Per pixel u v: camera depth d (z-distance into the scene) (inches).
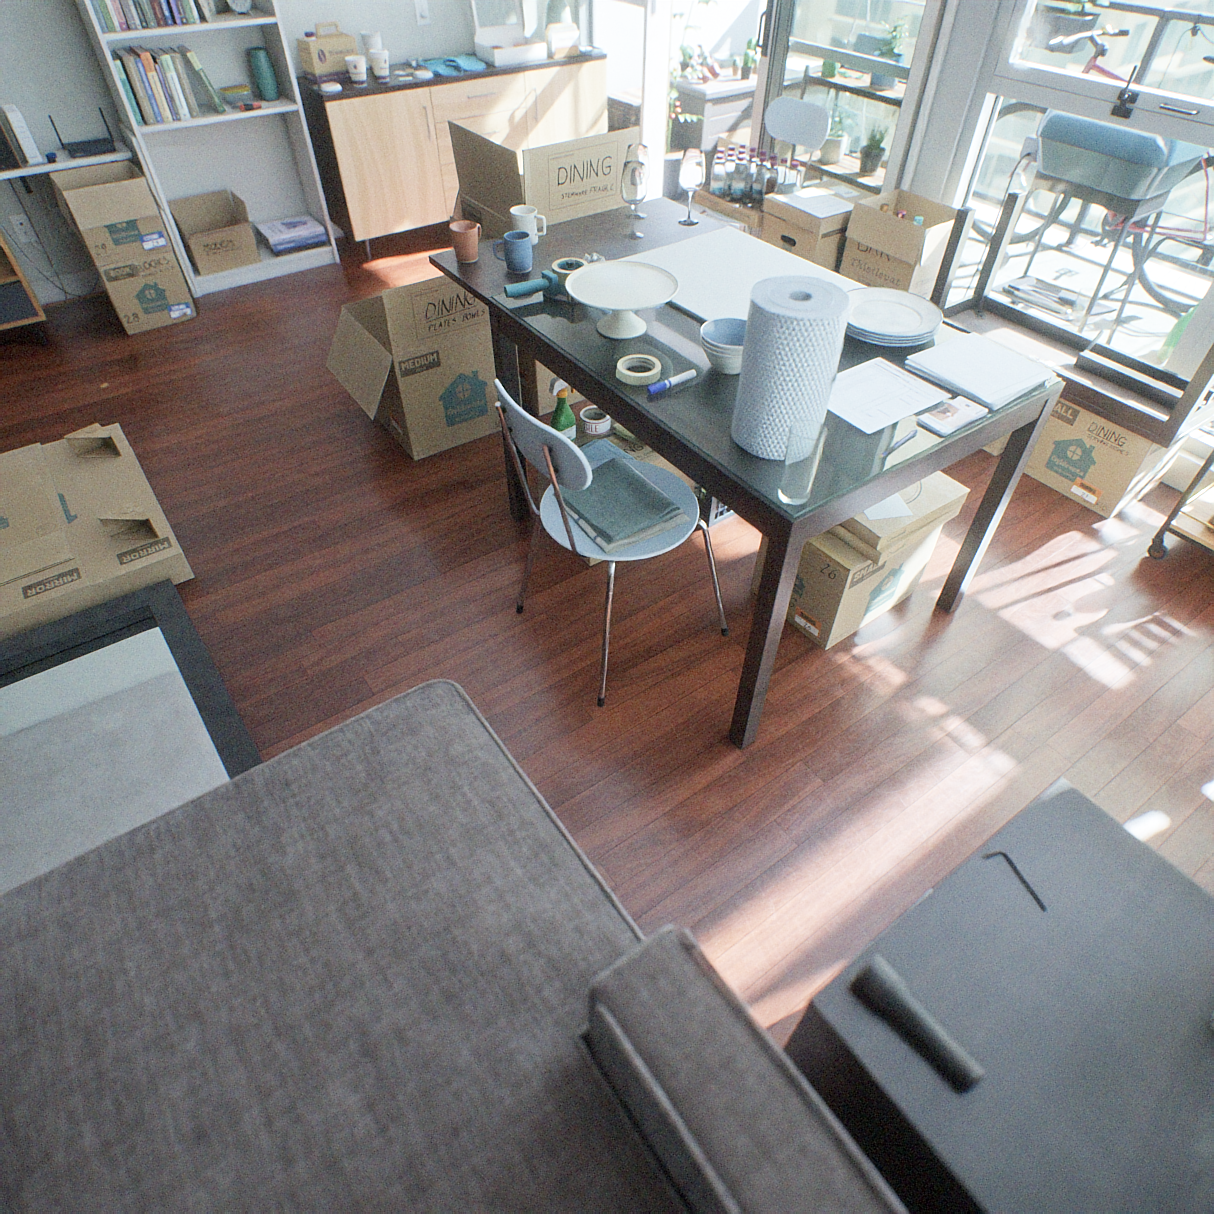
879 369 72.57
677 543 74.42
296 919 46.90
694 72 174.61
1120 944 40.43
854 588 82.72
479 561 98.74
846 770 77.56
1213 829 73.30
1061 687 85.10
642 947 39.09
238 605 93.04
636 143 104.04
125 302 137.01
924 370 71.24
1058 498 108.59
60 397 125.44
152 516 97.69
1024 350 110.33
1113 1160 33.94
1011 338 112.83
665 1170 40.86
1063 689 84.90
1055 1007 38.27
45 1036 42.44
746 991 62.98
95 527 96.15
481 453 115.28
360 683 84.87
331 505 106.47
